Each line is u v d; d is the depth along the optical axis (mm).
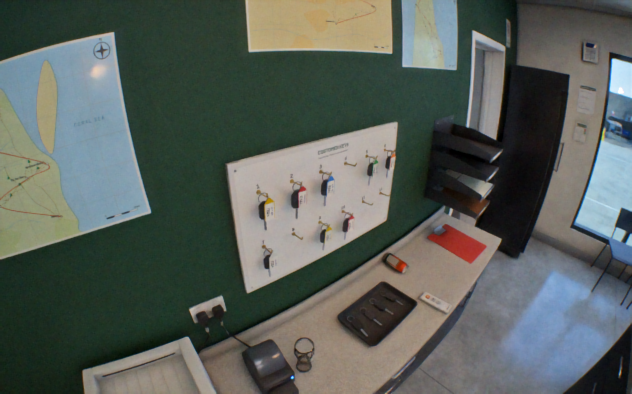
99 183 524
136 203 585
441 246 1322
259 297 905
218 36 578
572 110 1724
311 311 1042
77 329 560
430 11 989
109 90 485
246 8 589
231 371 788
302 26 685
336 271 1117
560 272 1729
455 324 1646
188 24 532
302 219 875
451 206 1245
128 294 630
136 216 593
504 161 2121
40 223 461
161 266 665
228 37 591
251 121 692
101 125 495
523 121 1864
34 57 374
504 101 2070
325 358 824
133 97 519
